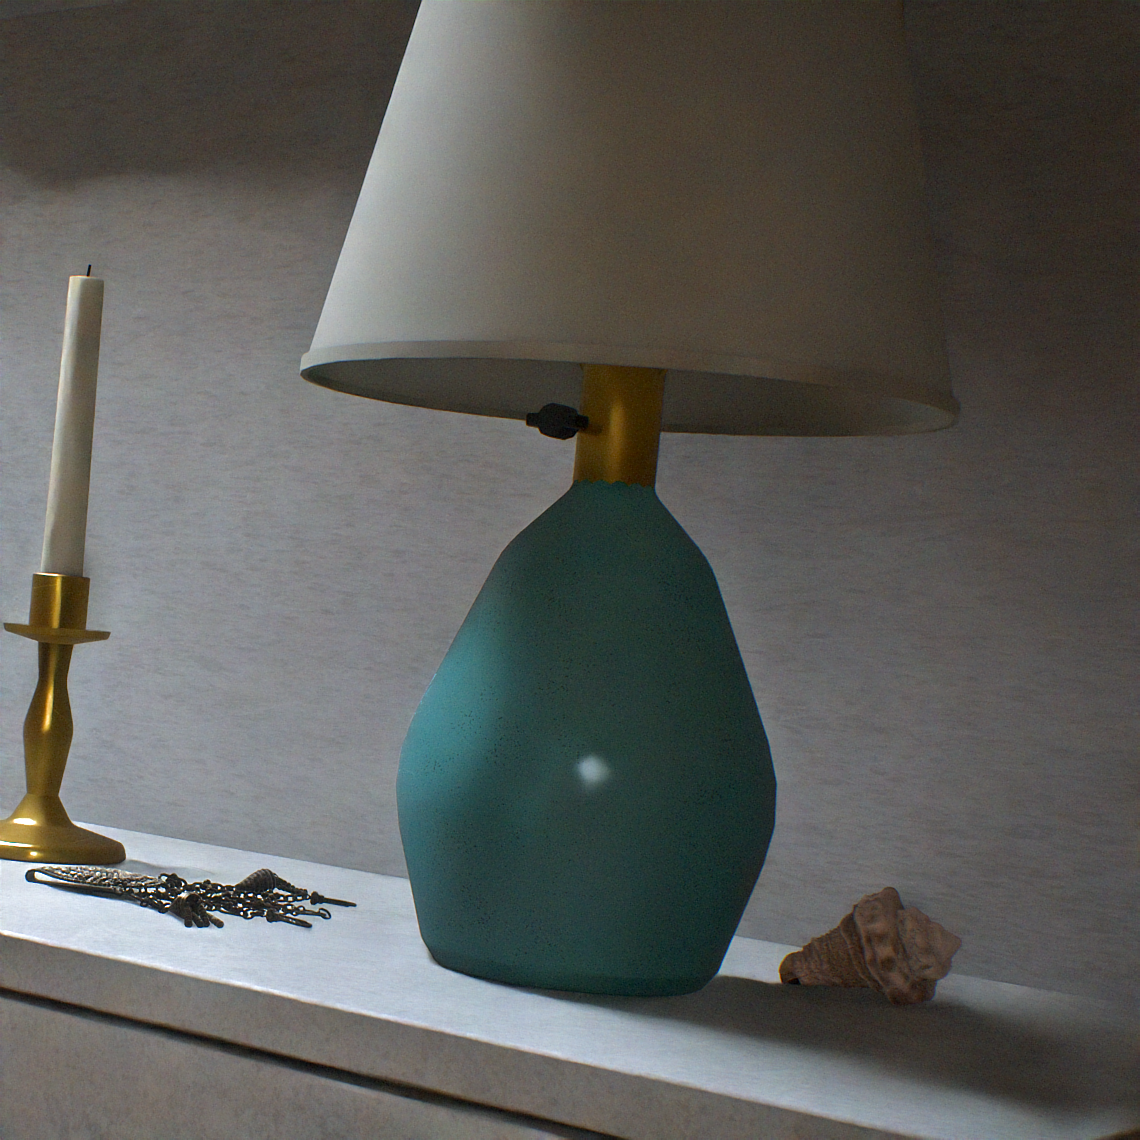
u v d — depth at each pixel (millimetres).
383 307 866
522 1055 768
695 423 1045
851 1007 917
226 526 1348
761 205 822
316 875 1214
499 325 828
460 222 848
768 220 822
